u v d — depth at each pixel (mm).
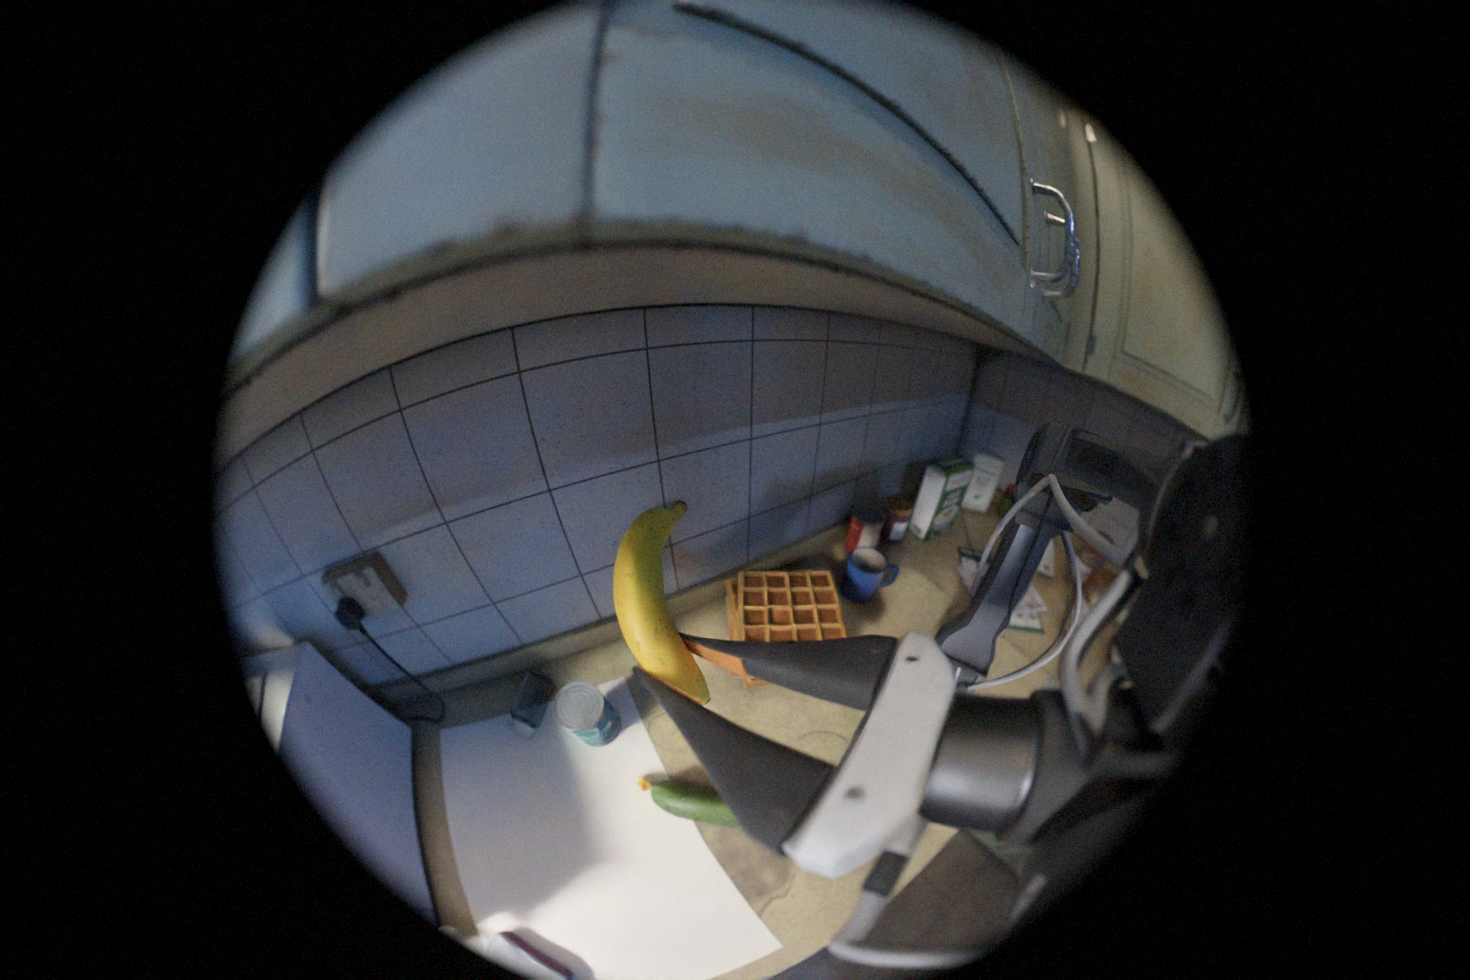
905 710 84
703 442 450
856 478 701
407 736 246
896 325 543
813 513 672
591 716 326
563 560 414
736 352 408
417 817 152
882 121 55
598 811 264
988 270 118
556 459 349
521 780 275
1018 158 88
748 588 500
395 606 258
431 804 183
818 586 507
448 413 252
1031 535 243
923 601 579
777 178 54
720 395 428
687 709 125
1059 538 693
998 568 271
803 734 378
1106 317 285
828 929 125
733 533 570
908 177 67
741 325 391
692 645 181
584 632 477
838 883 182
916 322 406
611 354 327
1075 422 585
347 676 234
